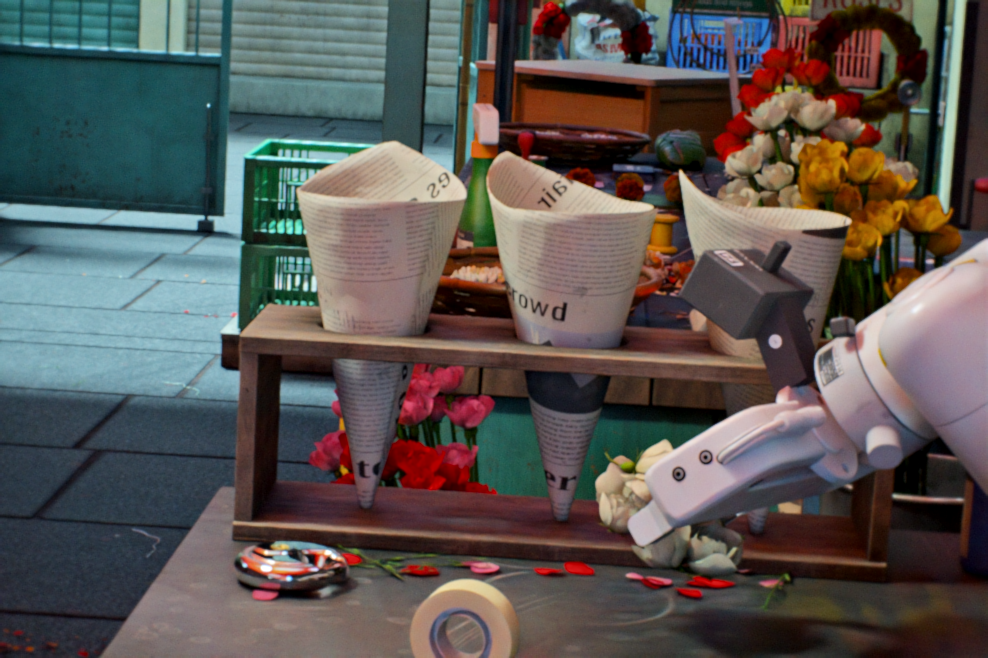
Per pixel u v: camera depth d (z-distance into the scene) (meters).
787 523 1.637
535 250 1.540
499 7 4.970
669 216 3.456
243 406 1.547
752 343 1.549
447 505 1.634
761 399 1.562
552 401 1.576
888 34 6.122
